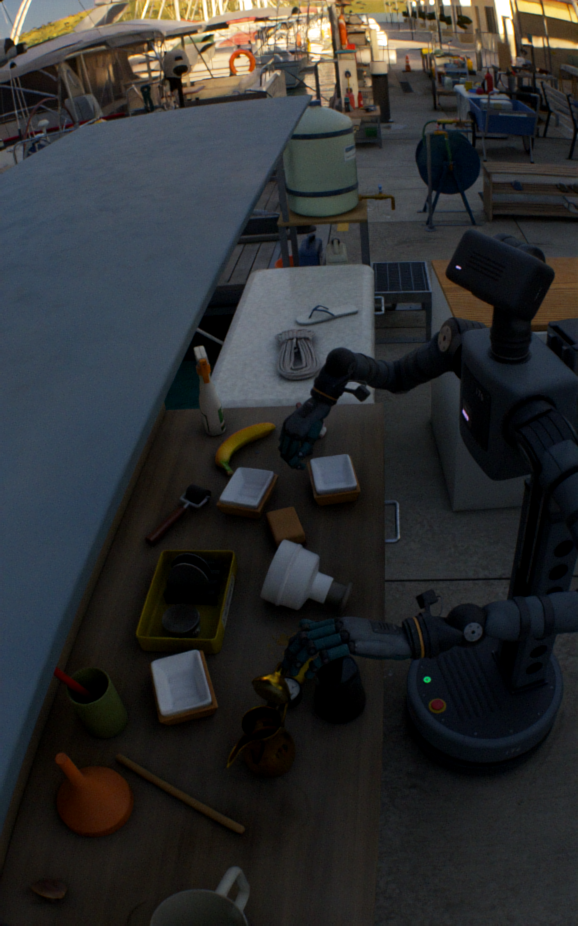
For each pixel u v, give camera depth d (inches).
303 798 38.20
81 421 15.14
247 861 35.20
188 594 50.23
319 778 39.17
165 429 69.69
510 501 104.23
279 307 112.24
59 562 11.65
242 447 65.92
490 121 255.53
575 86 441.56
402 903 60.51
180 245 23.64
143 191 30.83
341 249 142.46
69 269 23.28
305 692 44.21
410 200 229.74
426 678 72.83
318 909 32.43
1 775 8.40
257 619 49.48
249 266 191.98
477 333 49.50
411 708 71.67
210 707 42.28
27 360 17.93
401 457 117.34
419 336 149.97
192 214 26.56
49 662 10.14
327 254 141.24
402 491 110.54
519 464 47.51
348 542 54.67
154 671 44.22
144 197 29.86
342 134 124.27
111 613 51.11
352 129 126.41
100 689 43.56
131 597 52.24
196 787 39.32
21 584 11.30
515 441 43.95
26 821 37.49
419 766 73.48
